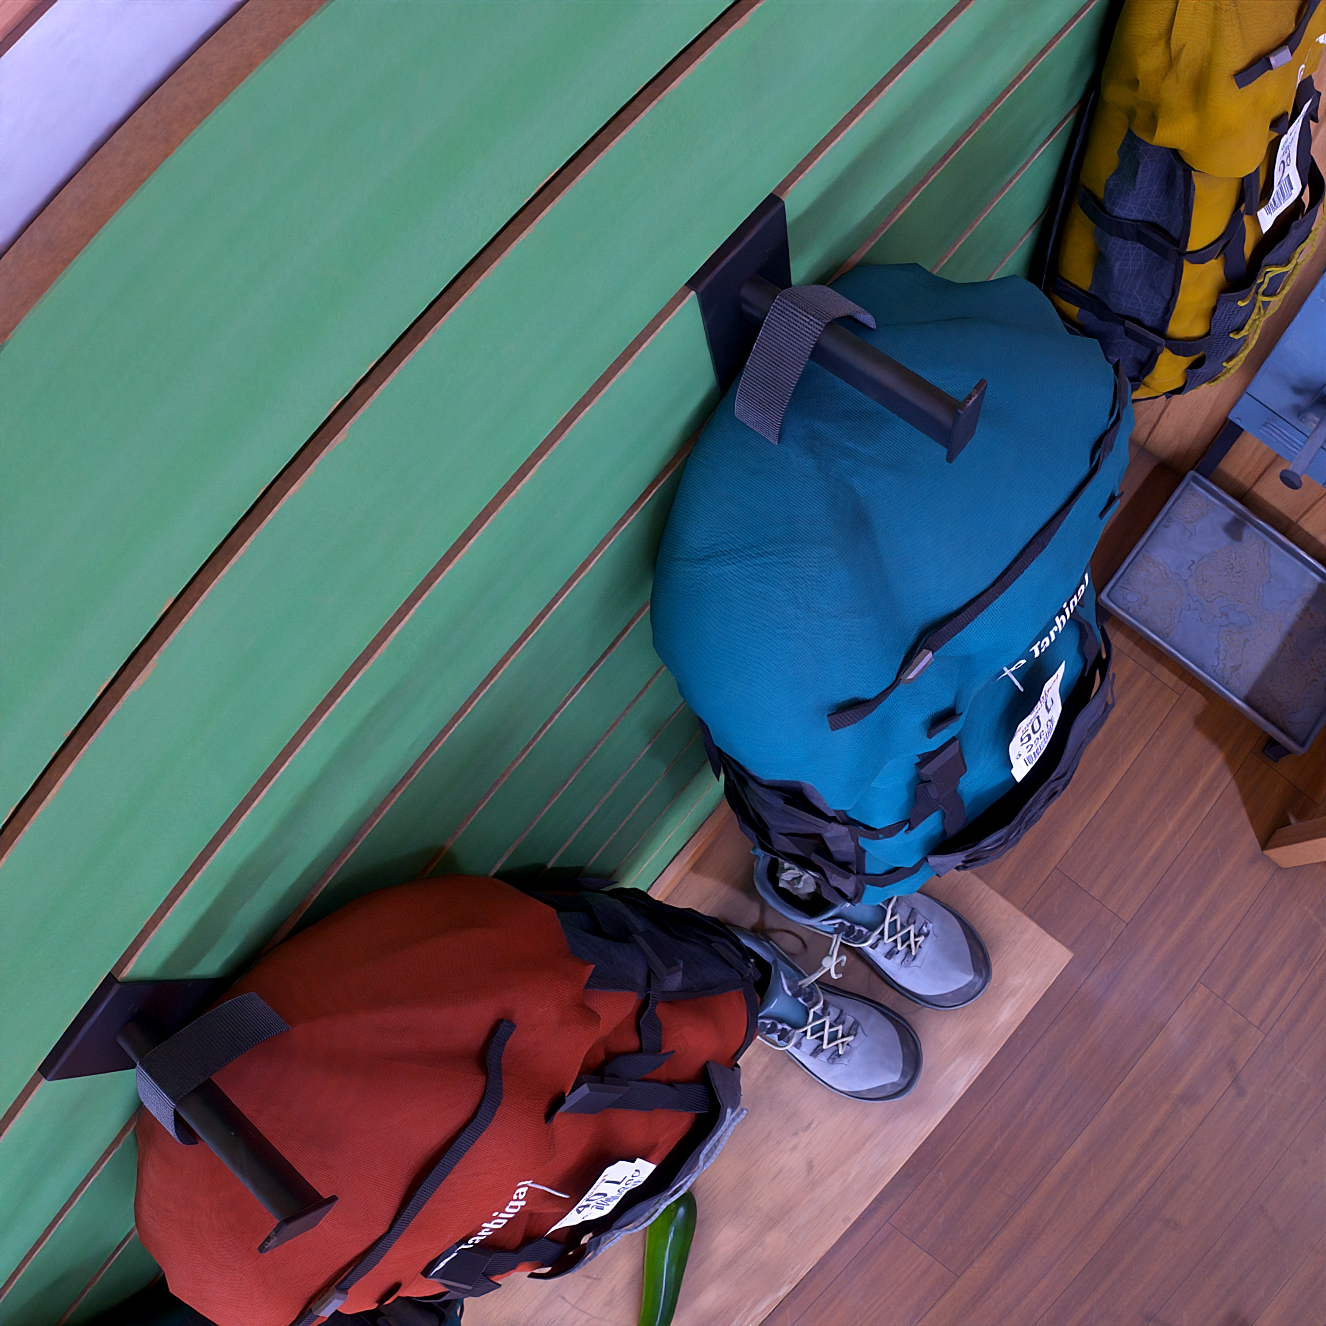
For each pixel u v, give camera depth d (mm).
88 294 192
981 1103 2135
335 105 210
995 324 452
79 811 293
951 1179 2111
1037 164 617
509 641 465
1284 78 497
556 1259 660
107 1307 590
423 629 396
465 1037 447
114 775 297
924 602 462
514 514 396
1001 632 478
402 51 213
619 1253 1172
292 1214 353
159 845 339
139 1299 638
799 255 442
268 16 191
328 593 331
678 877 1224
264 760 362
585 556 471
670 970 608
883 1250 2099
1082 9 511
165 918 372
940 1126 2137
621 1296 1161
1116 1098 2096
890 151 443
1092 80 594
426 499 342
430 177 247
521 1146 461
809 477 445
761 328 415
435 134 239
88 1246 503
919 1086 1167
